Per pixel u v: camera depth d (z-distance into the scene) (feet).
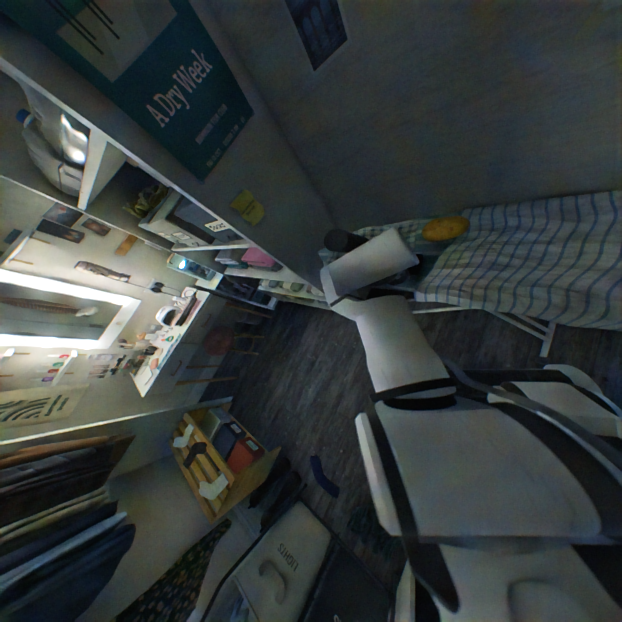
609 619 0.241
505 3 0.755
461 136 1.220
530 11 0.756
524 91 0.961
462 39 0.866
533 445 0.332
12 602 1.567
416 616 2.438
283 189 1.712
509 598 0.260
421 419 0.424
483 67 0.926
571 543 0.303
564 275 1.099
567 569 0.272
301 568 2.428
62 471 2.434
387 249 0.627
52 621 1.855
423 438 0.377
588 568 0.283
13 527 1.806
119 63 0.814
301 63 1.105
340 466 3.529
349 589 2.368
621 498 0.276
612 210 1.107
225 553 3.084
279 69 1.161
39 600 1.750
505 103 1.021
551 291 1.091
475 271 1.341
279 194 1.695
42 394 3.455
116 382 4.387
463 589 0.285
